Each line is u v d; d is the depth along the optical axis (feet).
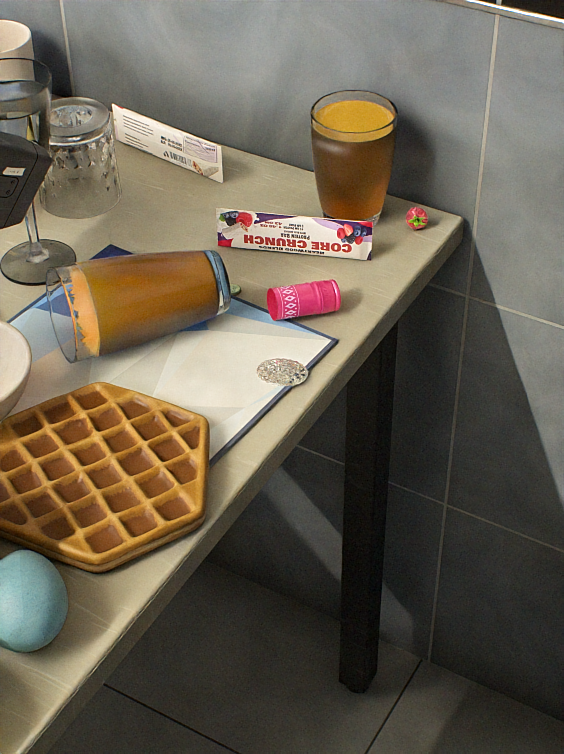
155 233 4.083
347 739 5.447
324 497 5.419
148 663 5.754
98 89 4.670
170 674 5.708
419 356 4.637
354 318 3.744
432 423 4.811
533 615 5.173
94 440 3.268
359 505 4.802
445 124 3.983
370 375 4.351
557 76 3.686
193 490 3.125
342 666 5.523
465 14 3.720
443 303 4.426
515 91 3.786
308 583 5.861
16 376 3.387
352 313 3.762
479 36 3.739
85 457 3.240
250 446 3.344
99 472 3.199
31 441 3.277
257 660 5.760
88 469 3.187
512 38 3.688
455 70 3.849
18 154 2.941
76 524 3.045
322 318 3.746
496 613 5.288
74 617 2.928
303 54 4.103
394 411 4.879
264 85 4.261
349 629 5.327
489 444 4.721
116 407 3.354
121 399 3.380
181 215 4.159
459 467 4.878
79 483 3.168
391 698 5.600
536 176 3.924
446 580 5.328
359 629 5.289
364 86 4.055
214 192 4.260
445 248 4.060
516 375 4.451
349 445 4.626
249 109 4.356
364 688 5.547
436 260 4.019
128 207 4.198
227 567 6.132
